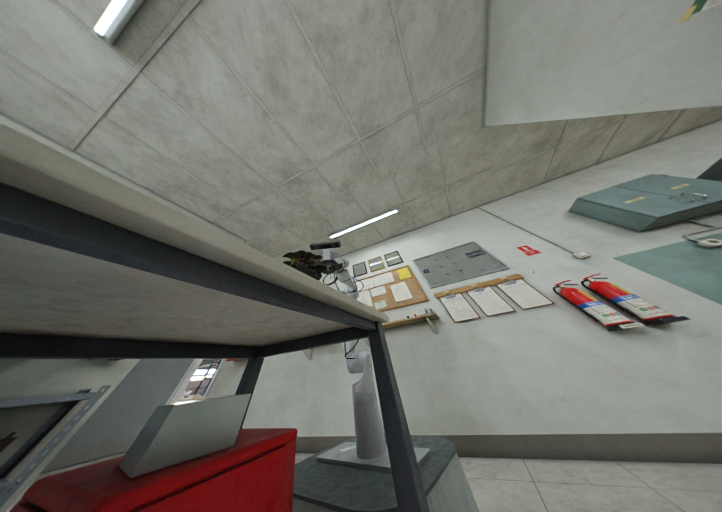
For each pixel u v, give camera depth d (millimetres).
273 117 1400
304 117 1424
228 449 248
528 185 2249
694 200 1192
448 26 1115
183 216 157
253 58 1140
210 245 168
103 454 1791
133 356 384
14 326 271
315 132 1518
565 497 618
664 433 769
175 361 2572
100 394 844
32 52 1032
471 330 1384
